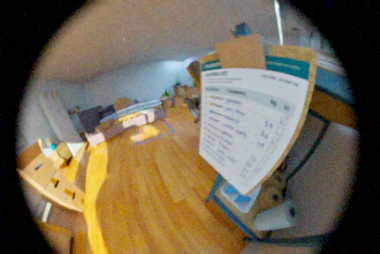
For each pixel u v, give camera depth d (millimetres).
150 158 828
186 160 796
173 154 873
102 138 1112
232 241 190
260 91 73
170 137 1161
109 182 515
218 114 169
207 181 596
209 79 146
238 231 235
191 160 793
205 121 217
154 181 603
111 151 929
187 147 961
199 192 524
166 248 187
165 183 593
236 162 164
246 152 134
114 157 823
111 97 2299
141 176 634
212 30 657
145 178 621
